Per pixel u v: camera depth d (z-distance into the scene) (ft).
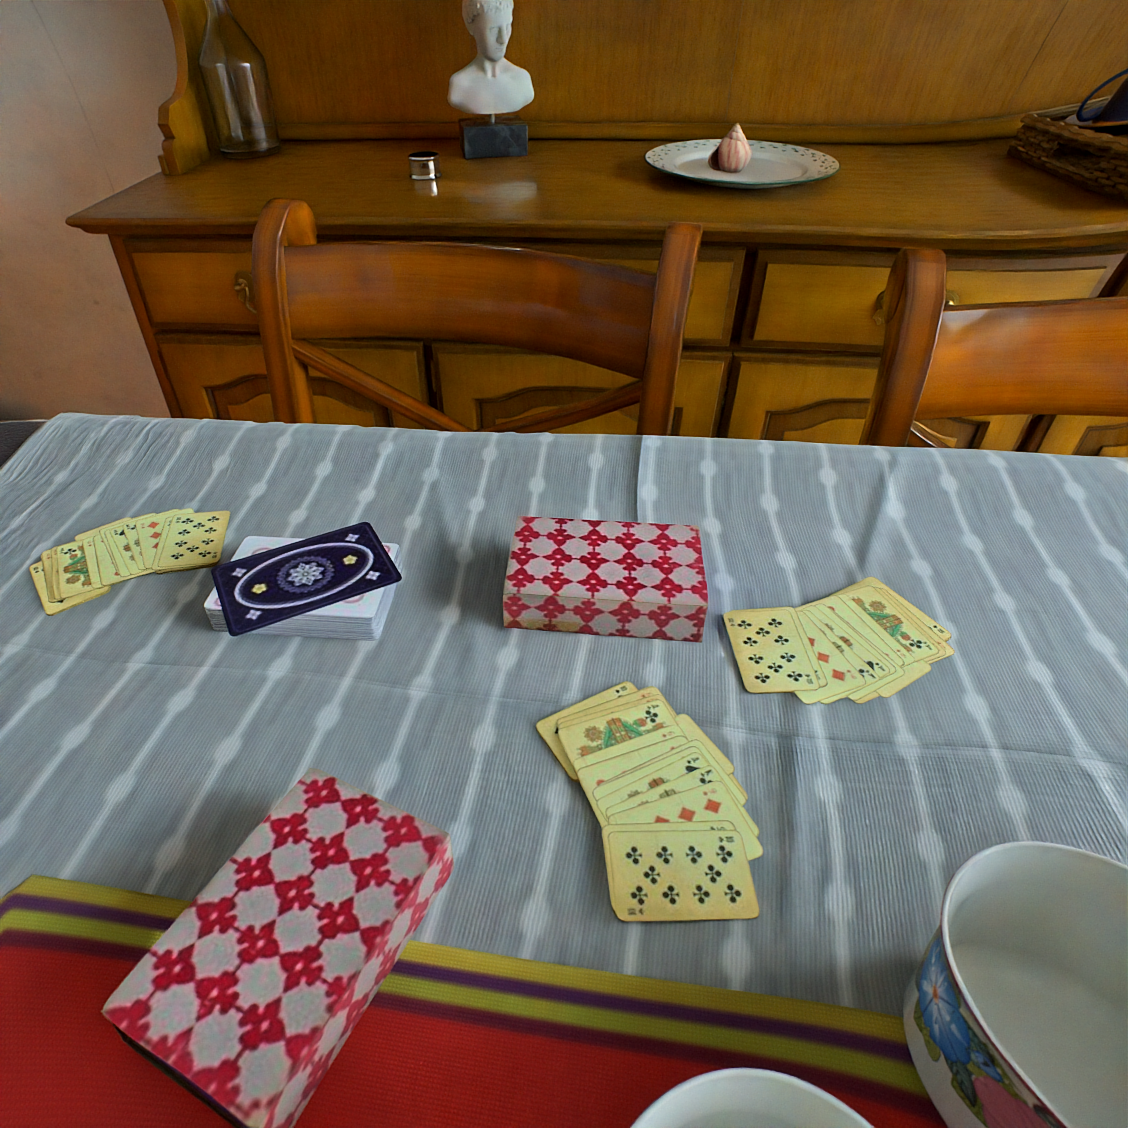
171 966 0.766
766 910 0.891
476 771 1.049
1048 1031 0.779
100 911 0.901
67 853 0.964
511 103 3.692
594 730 1.084
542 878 0.929
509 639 1.244
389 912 0.811
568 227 2.947
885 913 0.883
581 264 2.083
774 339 3.183
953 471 1.531
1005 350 1.833
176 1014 0.730
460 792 1.025
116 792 1.034
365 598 1.248
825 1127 0.585
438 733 1.101
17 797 1.029
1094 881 0.736
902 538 1.422
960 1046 0.663
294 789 0.937
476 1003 0.816
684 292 1.930
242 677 1.193
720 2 3.640
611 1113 0.735
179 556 1.414
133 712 1.143
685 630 1.215
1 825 0.997
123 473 1.656
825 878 0.919
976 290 2.937
